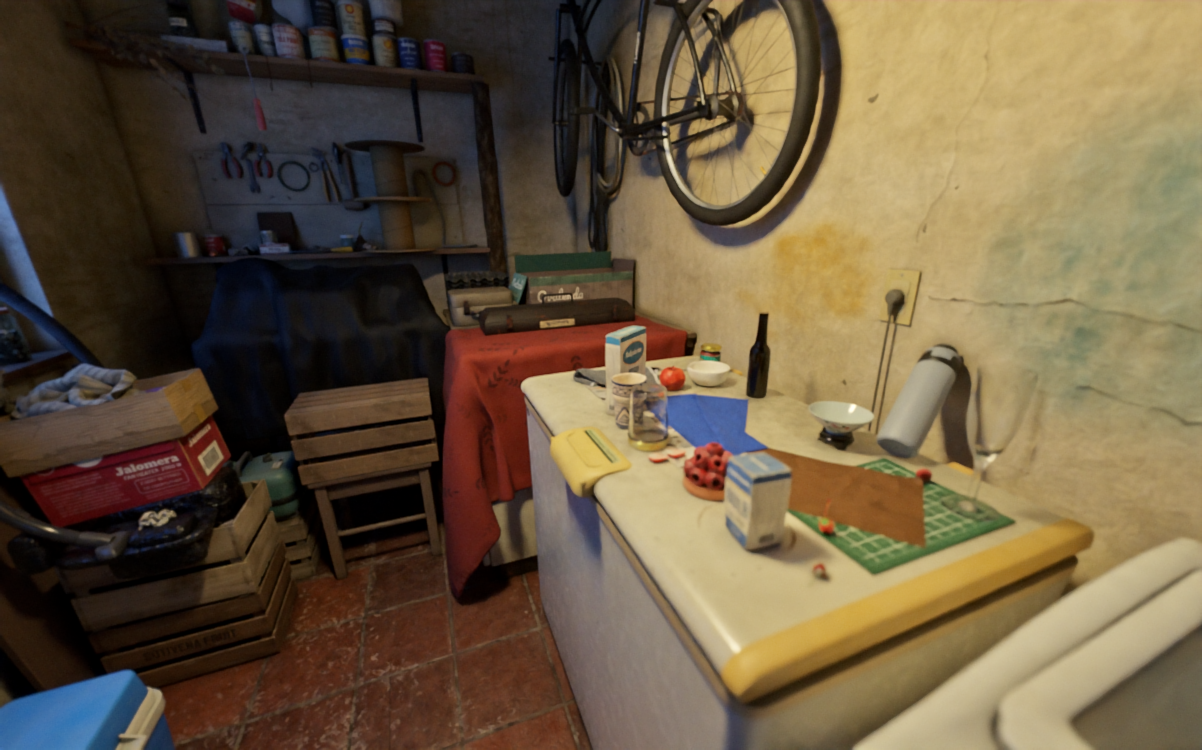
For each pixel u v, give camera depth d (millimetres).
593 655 1056
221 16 2080
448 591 1794
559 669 1464
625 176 2238
